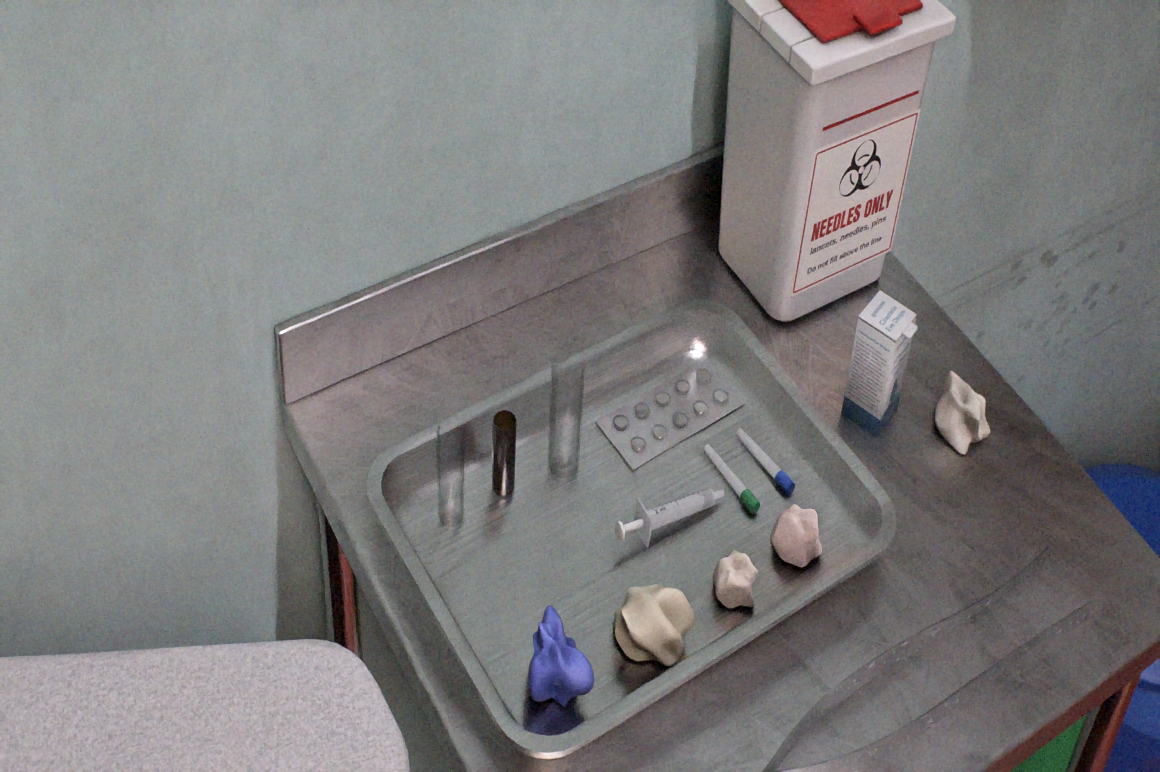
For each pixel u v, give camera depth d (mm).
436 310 1000
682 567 896
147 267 870
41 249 823
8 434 872
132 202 842
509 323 1029
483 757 810
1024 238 1383
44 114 782
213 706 722
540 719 823
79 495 926
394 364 998
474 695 835
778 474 937
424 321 999
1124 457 1761
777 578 894
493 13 917
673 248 1088
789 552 893
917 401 1000
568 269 1050
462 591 877
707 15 1016
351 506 918
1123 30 1304
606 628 865
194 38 811
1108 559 918
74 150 804
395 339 993
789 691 846
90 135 805
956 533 927
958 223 1309
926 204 1268
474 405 936
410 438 916
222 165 864
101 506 940
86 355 876
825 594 892
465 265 994
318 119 886
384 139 920
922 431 983
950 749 825
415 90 914
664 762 813
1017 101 1267
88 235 836
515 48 941
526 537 905
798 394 957
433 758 1279
